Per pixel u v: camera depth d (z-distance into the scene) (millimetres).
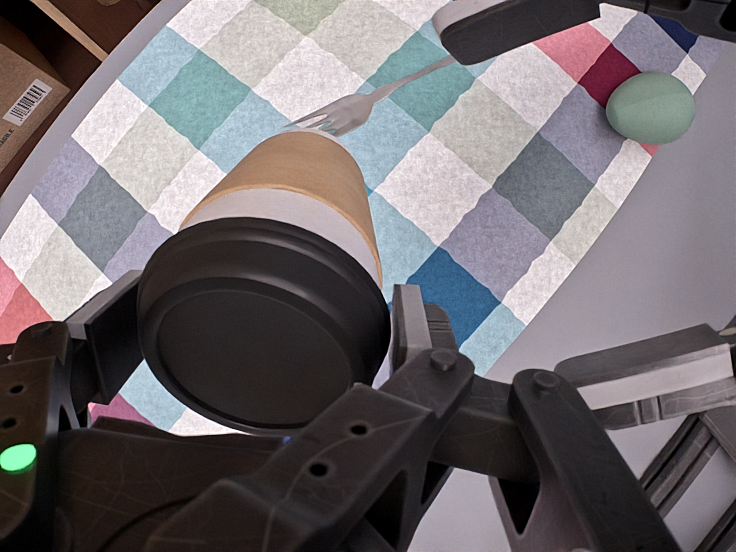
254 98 332
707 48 340
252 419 125
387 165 337
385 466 55
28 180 333
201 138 332
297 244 98
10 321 332
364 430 62
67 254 333
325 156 146
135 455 59
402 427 61
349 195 133
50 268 332
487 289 339
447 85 336
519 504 79
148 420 336
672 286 347
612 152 340
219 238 96
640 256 346
